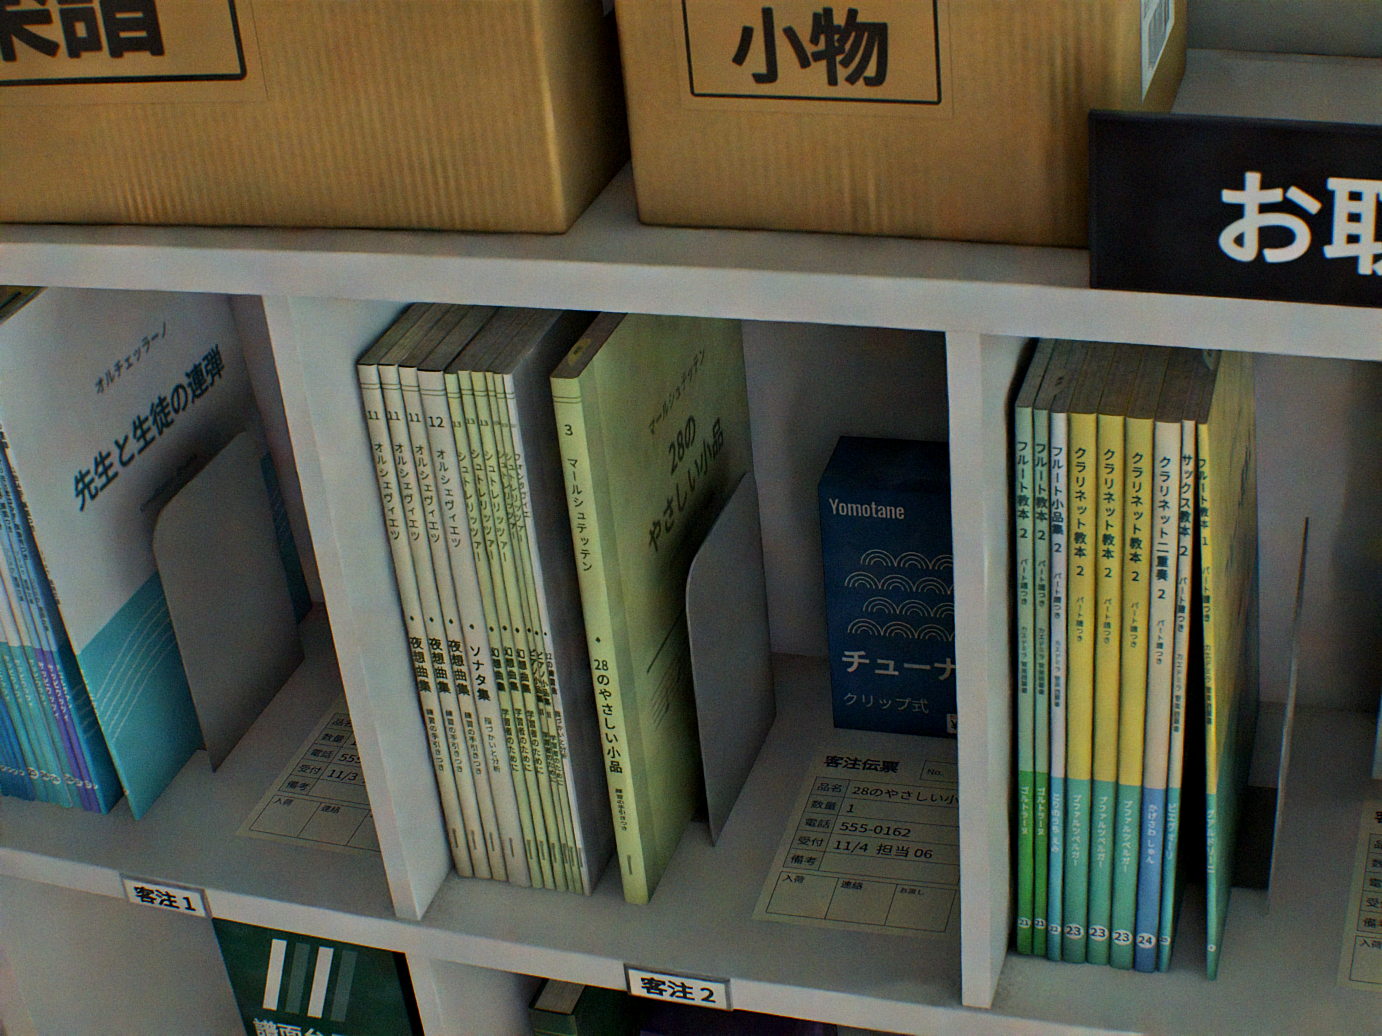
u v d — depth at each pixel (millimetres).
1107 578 873
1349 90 926
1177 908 988
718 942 1029
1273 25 973
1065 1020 957
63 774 1159
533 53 808
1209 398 838
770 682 1172
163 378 1165
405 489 967
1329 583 1105
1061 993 973
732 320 1112
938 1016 976
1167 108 894
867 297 792
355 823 1137
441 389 930
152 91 868
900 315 791
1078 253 789
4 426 1029
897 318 792
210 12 840
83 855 1130
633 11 800
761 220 829
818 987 994
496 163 838
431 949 1064
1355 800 1071
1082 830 945
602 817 1074
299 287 873
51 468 1068
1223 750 940
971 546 839
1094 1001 965
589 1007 1181
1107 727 912
